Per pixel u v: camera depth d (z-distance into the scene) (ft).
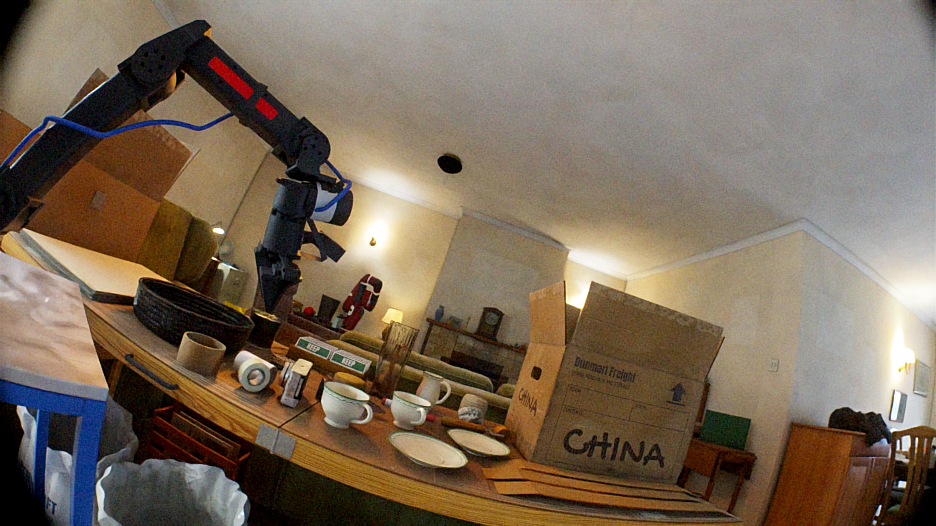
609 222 11.196
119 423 2.029
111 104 0.882
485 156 9.903
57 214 1.818
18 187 0.628
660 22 4.253
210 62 1.161
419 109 8.632
